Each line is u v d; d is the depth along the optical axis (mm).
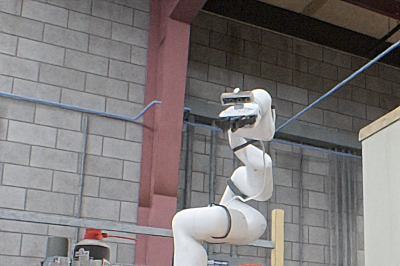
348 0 7577
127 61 6956
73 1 6783
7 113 6217
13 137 6200
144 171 6784
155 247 6237
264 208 7451
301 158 7825
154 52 7121
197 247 2036
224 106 7455
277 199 7564
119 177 6652
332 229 7876
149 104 6492
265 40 7939
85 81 6678
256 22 7838
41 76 6454
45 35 6559
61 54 6604
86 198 6437
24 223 6094
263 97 2091
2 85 6245
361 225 8115
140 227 3922
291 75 8032
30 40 6471
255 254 7273
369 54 8676
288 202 7633
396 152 5420
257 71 7785
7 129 6191
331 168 8057
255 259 7259
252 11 7841
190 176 6942
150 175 6809
